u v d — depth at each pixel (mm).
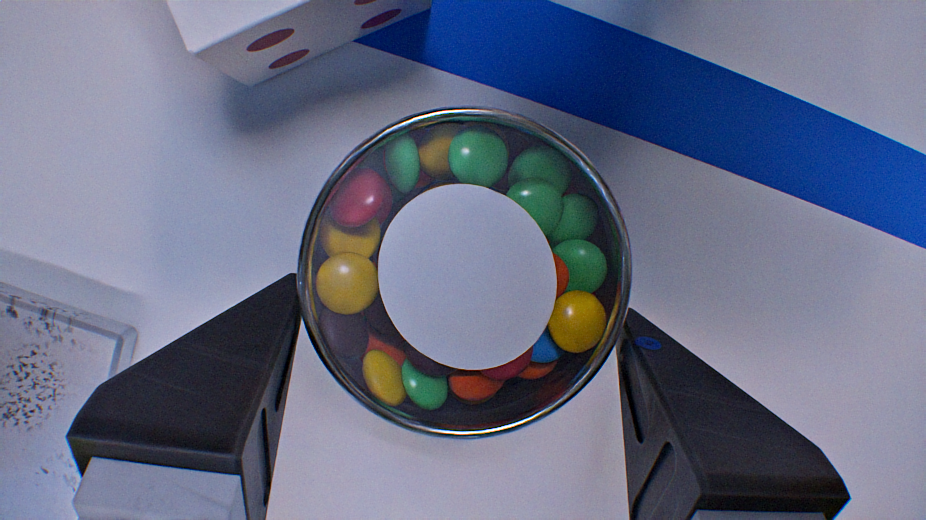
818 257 192
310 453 187
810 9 184
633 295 189
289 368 138
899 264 195
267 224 180
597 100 182
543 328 139
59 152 173
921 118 190
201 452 97
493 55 179
